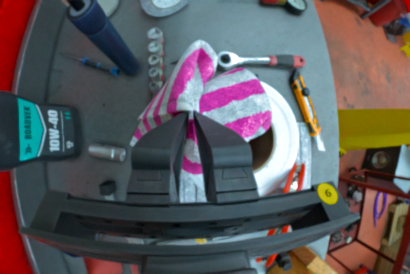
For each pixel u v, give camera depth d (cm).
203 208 6.1
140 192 6.2
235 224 6.4
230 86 17.3
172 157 7.5
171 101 14.7
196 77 18.3
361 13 143.7
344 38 135.0
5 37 15.1
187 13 29.9
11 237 14.8
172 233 7.2
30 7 18.4
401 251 44.8
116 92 27.9
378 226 129.6
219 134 9.0
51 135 18.6
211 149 7.4
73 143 23.9
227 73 19.5
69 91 26.9
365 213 127.3
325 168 31.1
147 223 5.6
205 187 10.5
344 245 105.3
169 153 7.2
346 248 123.2
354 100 131.0
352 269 123.5
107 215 5.4
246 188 6.7
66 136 22.1
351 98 130.6
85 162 26.6
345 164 126.0
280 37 31.6
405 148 91.4
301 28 32.4
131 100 28.1
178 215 5.8
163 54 28.8
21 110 13.4
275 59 29.0
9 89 17.7
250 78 17.7
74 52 27.3
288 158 18.8
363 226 126.6
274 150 18.7
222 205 6.5
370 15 140.4
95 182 26.6
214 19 30.4
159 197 6.2
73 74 27.1
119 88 27.9
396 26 131.2
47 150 17.6
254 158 22.3
